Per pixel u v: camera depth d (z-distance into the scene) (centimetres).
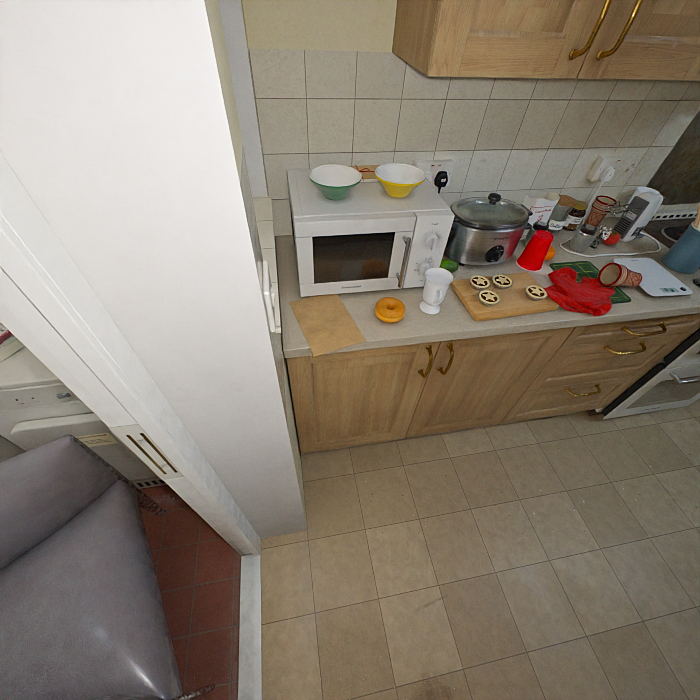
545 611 130.7
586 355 133.1
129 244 38.1
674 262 126.3
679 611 132.5
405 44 86.2
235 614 126.1
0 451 118.8
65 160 31.2
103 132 30.1
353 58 95.8
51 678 78.8
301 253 94.3
